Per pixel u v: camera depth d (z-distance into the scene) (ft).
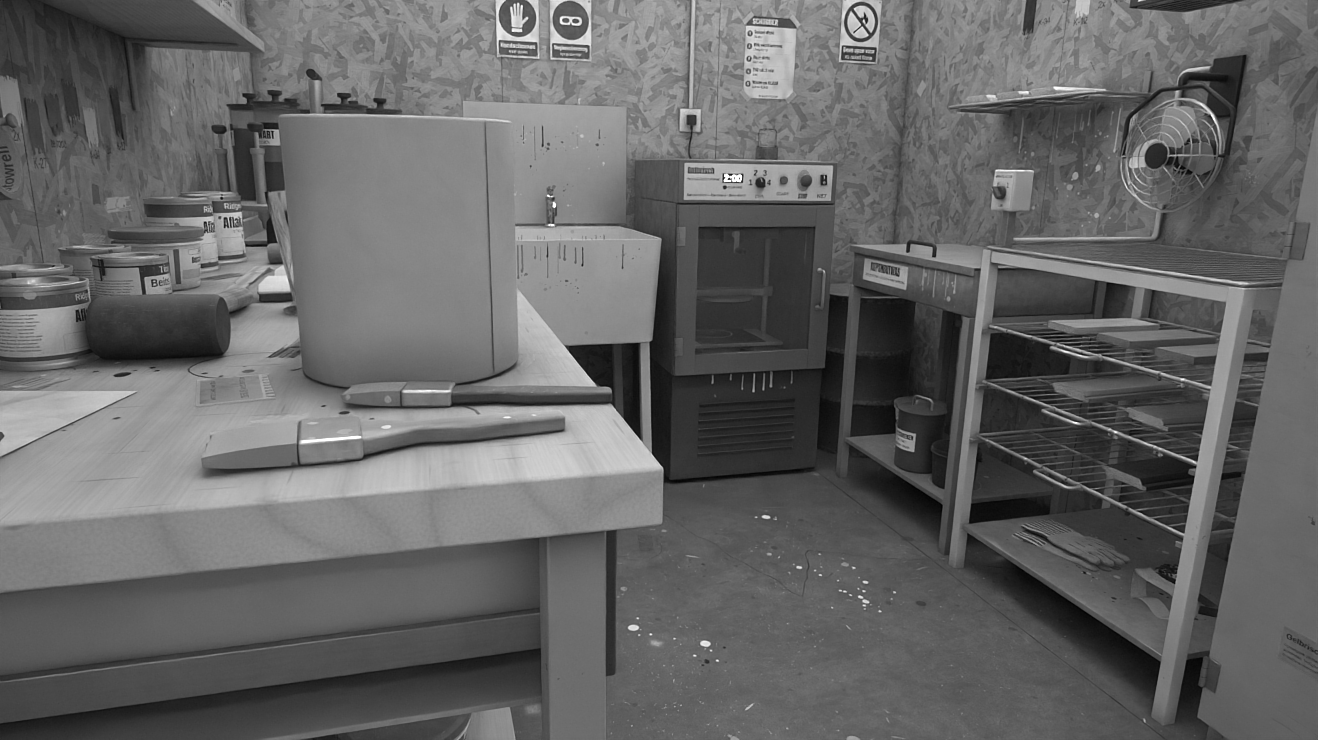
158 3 3.879
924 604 6.948
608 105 10.075
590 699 1.874
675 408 9.255
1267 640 4.763
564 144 10.029
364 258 2.105
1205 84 6.399
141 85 5.289
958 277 7.454
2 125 2.950
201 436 1.818
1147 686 5.891
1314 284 4.417
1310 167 4.407
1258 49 6.454
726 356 9.197
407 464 1.669
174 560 1.463
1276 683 4.723
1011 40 9.100
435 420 1.815
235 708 1.933
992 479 8.417
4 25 3.539
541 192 10.087
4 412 1.953
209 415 1.968
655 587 7.164
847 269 11.468
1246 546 4.858
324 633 1.917
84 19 4.362
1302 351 4.494
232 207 4.828
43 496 1.481
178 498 1.483
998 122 9.367
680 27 10.091
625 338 8.818
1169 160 6.668
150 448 1.737
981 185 9.701
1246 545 4.858
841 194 11.182
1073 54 8.259
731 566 7.565
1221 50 6.749
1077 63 8.215
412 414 2.003
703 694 5.717
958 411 7.522
